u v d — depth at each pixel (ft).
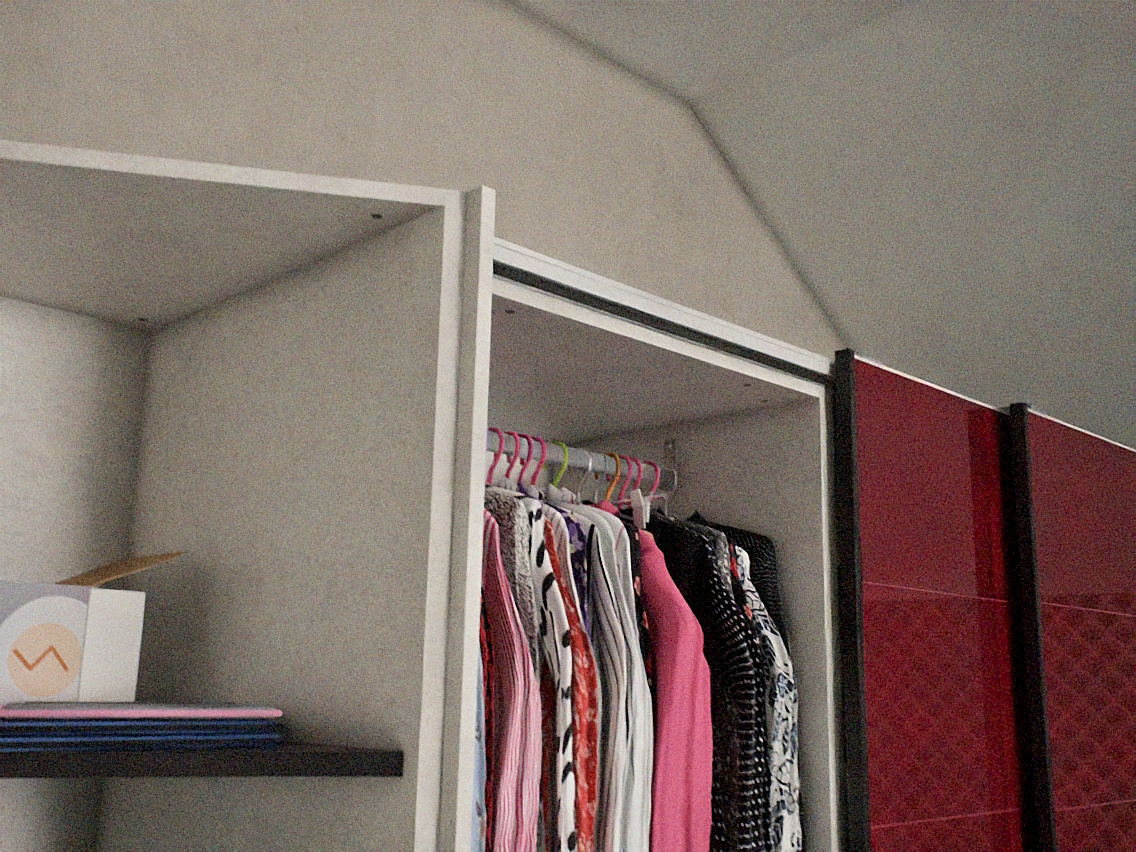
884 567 5.683
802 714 5.457
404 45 6.696
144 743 3.408
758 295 8.869
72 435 4.969
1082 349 8.698
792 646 5.556
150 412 5.139
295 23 6.181
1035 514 6.656
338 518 3.951
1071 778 6.504
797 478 5.691
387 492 3.774
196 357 4.909
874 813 5.327
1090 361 8.749
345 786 3.672
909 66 7.605
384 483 3.794
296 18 6.190
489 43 7.186
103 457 5.049
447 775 3.428
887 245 8.742
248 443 4.476
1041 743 6.280
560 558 4.689
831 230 8.859
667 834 4.573
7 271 4.538
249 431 4.485
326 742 3.785
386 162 6.485
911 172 8.186
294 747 3.599
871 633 5.519
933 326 9.135
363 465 3.897
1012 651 6.509
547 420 6.299
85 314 5.059
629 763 4.458
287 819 3.869
